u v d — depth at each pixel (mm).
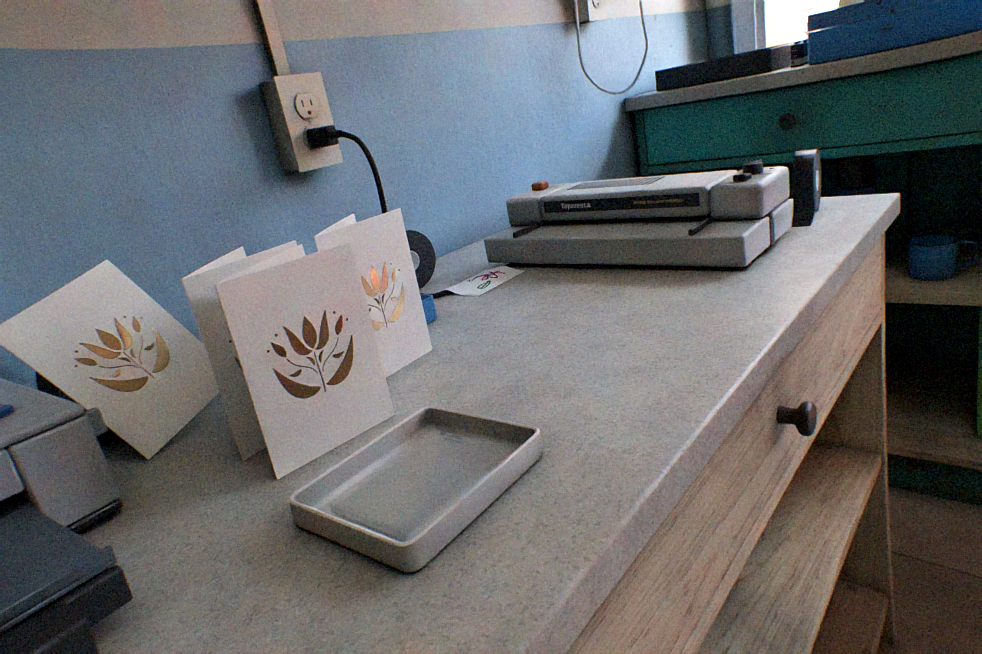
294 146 840
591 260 855
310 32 892
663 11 1674
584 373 560
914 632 1182
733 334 583
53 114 676
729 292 686
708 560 508
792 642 759
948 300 1315
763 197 768
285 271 470
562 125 1363
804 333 625
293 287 476
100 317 573
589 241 847
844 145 1323
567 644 327
